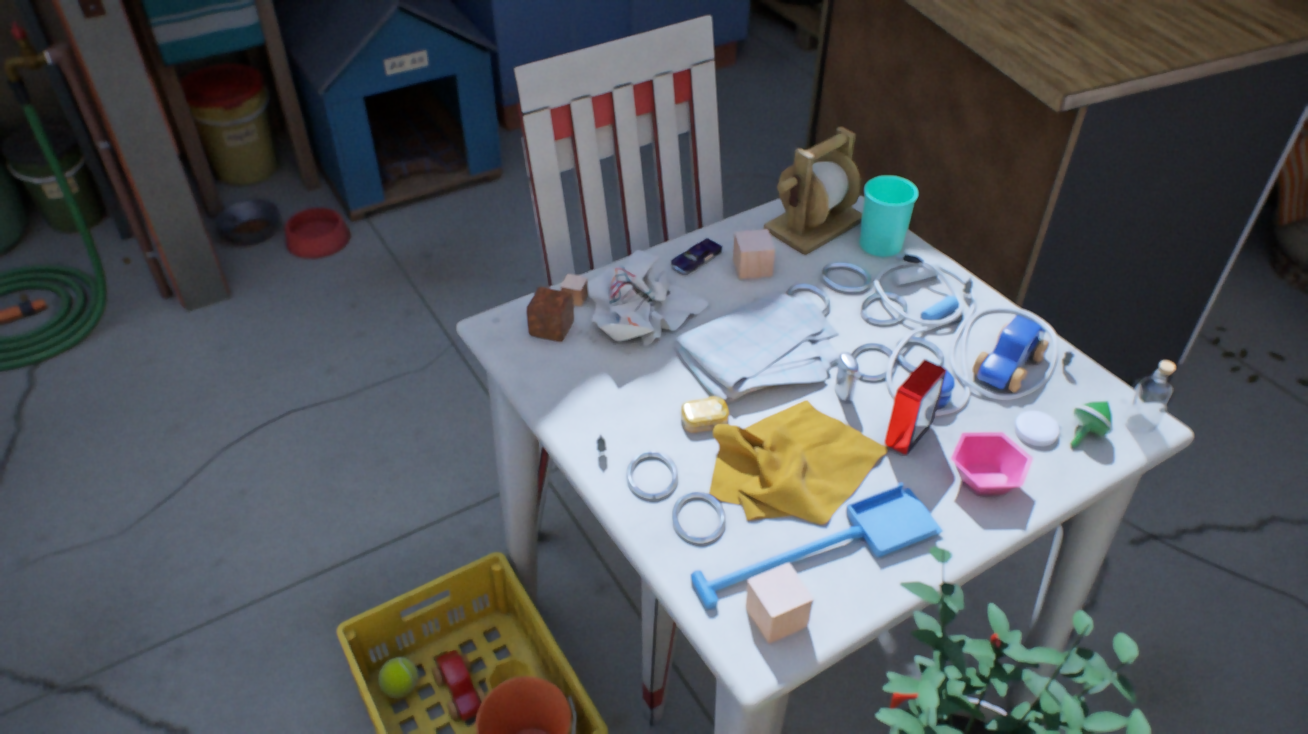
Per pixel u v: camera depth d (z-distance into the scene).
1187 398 2.329
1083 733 0.974
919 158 2.099
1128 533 2.056
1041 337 1.381
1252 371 2.394
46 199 2.685
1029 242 1.848
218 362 2.410
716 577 1.137
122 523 2.069
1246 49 1.678
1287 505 2.108
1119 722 0.968
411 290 2.604
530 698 1.689
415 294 2.593
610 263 1.656
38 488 2.135
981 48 1.724
